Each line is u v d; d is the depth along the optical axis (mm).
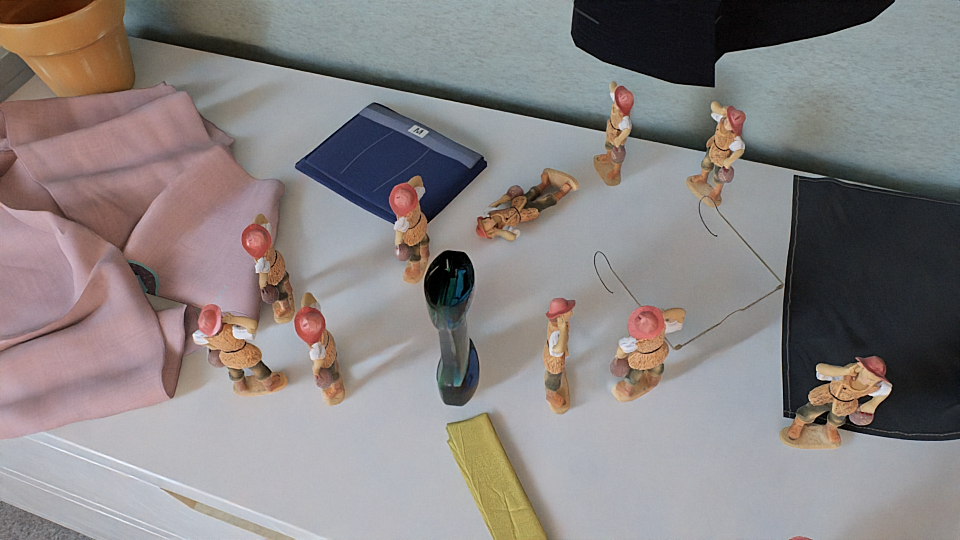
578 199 740
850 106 735
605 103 837
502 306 660
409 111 838
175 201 721
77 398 599
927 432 560
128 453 585
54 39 763
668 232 707
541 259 693
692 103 796
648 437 575
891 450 560
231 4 923
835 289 655
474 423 582
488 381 612
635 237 705
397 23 854
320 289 681
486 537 531
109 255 678
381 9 847
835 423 545
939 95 695
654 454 566
